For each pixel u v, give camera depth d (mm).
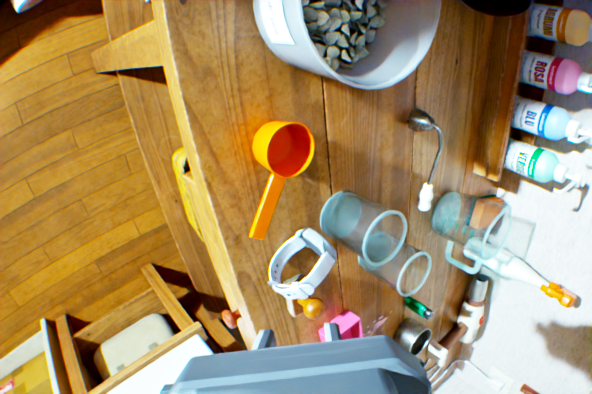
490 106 533
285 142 339
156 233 1051
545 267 781
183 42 212
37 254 769
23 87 508
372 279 596
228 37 235
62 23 484
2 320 750
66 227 807
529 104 508
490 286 937
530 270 731
